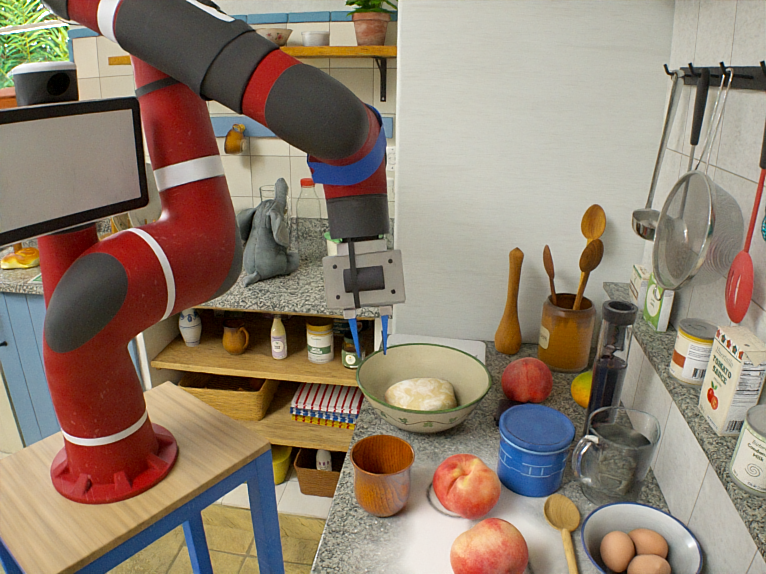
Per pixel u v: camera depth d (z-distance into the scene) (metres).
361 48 1.560
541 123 1.104
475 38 1.062
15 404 1.807
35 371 1.736
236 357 1.727
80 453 0.770
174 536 1.827
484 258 1.224
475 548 0.610
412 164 1.170
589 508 0.767
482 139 1.132
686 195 0.859
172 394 1.053
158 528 0.766
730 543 0.568
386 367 1.034
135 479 0.805
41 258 0.696
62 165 0.664
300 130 0.573
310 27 1.771
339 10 1.746
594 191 1.138
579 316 1.083
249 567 1.721
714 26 0.808
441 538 0.719
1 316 1.675
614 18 1.010
